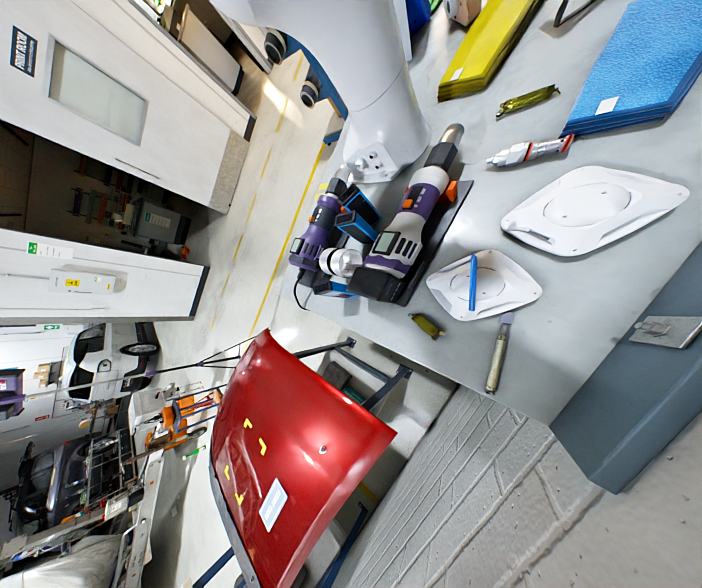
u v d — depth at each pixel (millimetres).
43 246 2176
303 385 604
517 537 212
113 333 5194
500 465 312
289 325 1963
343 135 512
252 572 623
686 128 200
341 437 495
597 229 210
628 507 143
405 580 381
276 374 680
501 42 288
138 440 5482
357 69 241
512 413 369
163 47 2163
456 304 285
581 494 177
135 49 2045
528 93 273
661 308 185
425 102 380
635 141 219
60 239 2238
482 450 394
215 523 2394
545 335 244
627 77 210
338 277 465
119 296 2835
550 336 241
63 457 6711
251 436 679
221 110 2732
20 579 1942
